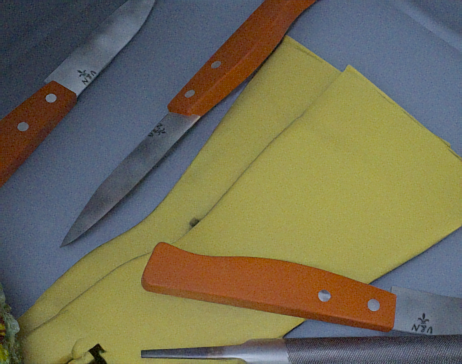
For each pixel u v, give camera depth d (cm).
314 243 53.5
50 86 58.8
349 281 50.6
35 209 55.8
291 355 49.6
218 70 58.6
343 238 53.8
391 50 62.0
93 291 51.8
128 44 61.8
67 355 50.0
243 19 63.0
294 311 49.9
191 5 63.5
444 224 54.3
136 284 52.1
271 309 50.1
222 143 57.8
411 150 56.4
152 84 60.3
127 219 55.6
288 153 56.1
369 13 63.5
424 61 61.6
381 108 57.8
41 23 61.8
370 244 53.6
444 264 54.6
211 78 58.3
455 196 55.2
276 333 50.9
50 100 58.2
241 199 54.8
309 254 53.0
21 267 54.0
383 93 58.3
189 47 61.8
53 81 59.0
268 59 61.3
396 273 54.3
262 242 53.3
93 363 49.6
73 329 50.5
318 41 62.2
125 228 55.3
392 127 57.1
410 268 54.4
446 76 61.1
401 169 55.8
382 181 55.3
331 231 54.0
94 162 57.4
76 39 61.9
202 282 49.4
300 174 55.6
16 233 55.0
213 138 58.1
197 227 54.4
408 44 62.3
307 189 55.3
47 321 50.9
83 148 57.9
